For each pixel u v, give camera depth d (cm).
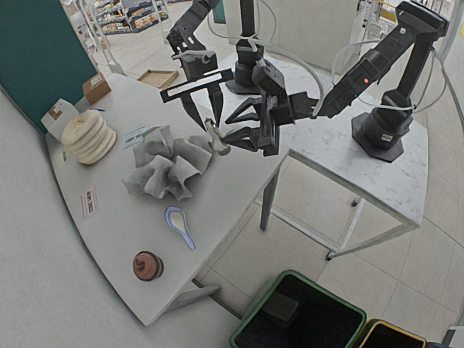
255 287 102.4
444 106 165.0
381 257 97.6
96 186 49.7
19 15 29.2
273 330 75.4
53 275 22.1
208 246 38.2
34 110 64.3
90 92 71.5
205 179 46.9
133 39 391.3
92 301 26.0
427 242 92.4
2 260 12.2
